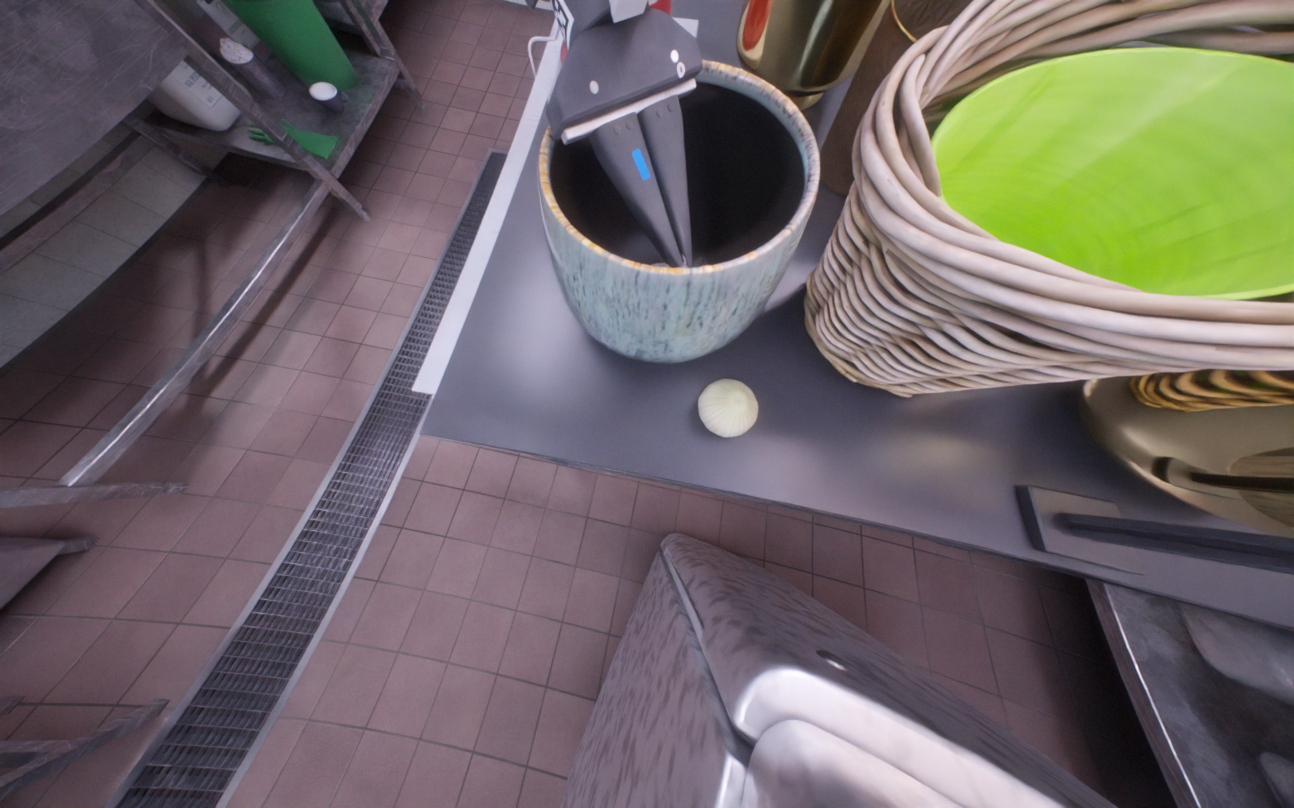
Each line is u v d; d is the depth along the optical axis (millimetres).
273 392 1304
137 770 996
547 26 2002
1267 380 279
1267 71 263
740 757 289
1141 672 876
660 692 485
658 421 386
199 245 1513
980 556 1116
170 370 1120
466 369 408
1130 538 310
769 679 297
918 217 210
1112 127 296
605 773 592
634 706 581
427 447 1232
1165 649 890
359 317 1407
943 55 248
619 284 233
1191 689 871
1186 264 274
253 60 1420
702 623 479
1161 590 338
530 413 390
